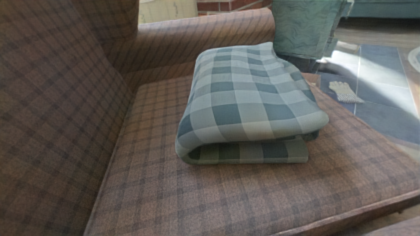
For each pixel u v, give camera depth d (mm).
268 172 263
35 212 220
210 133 232
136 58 517
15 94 230
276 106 235
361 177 243
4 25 240
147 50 510
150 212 234
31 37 277
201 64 383
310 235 216
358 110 975
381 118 909
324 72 1353
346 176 246
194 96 285
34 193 224
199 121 237
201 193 247
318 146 292
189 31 515
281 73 307
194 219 221
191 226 215
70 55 333
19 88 237
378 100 1026
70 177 283
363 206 223
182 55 545
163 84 526
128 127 383
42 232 223
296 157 254
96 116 388
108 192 265
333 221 211
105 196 261
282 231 210
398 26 2067
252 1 1201
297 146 259
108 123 429
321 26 1060
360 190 231
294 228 210
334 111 357
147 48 507
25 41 264
